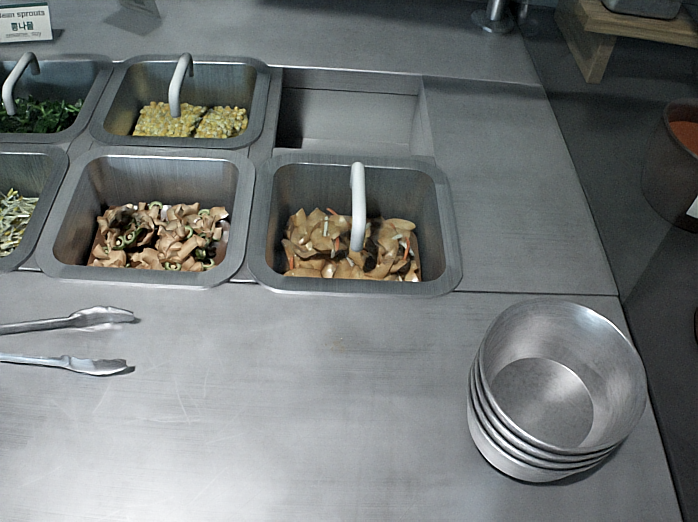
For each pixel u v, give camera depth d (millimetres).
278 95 659
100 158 571
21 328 437
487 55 751
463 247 535
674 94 741
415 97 732
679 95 741
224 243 580
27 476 369
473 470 402
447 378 448
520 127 657
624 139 663
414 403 433
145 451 391
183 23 749
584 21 666
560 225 563
